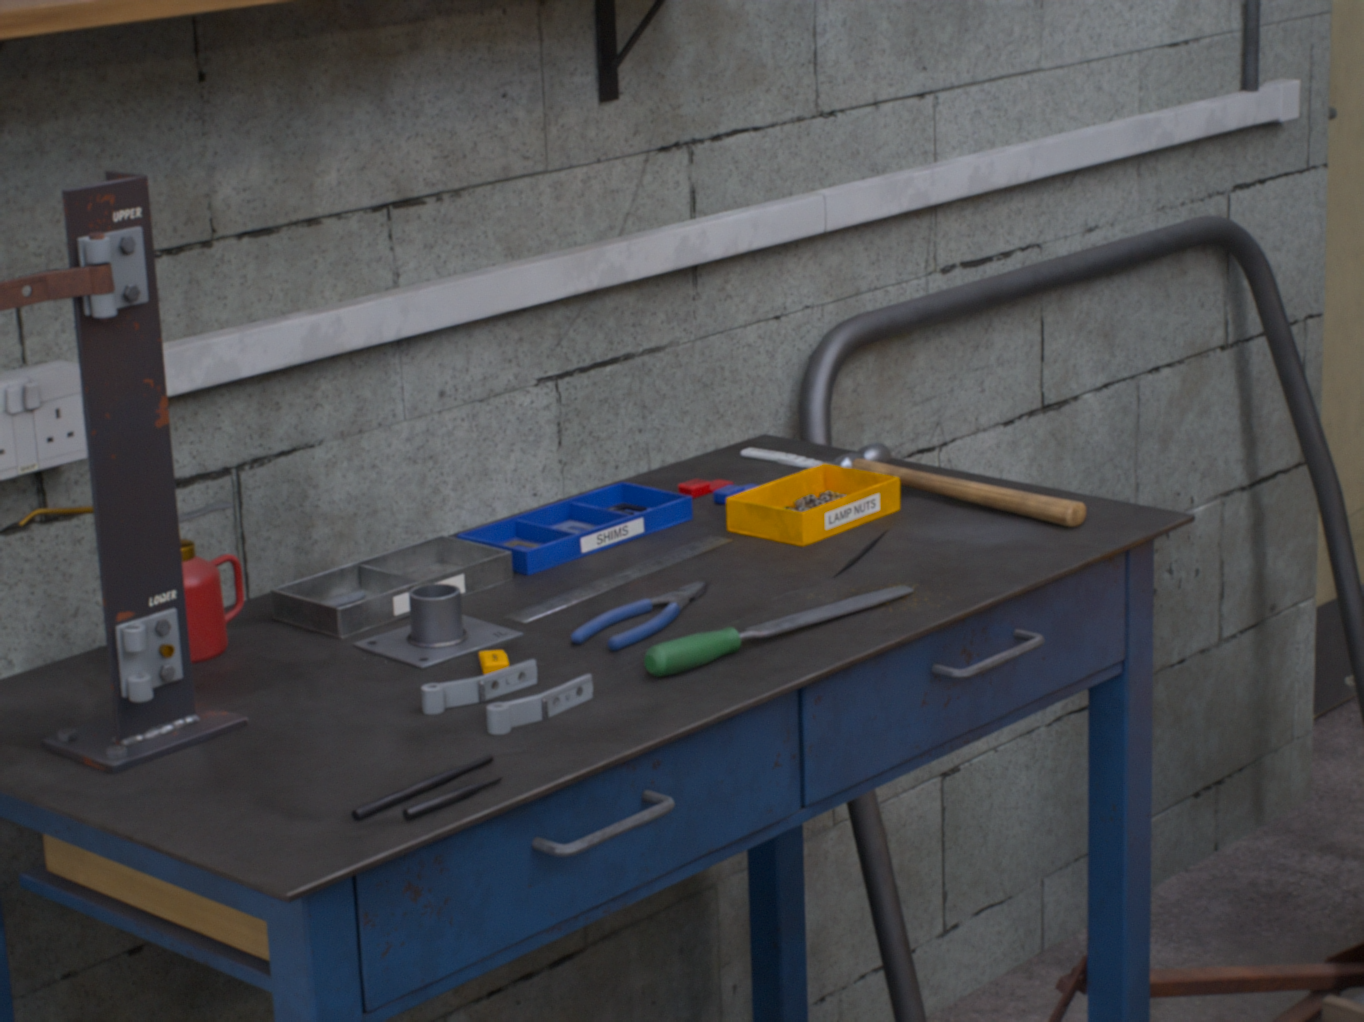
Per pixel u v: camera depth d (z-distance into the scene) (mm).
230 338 2734
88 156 2615
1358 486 4838
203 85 2700
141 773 2317
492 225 3005
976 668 2649
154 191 2676
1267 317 4084
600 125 3102
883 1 3425
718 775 2452
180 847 2163
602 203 3123
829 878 3630
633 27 3115
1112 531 2865
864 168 3450
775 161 3326
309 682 2516
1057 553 2800
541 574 2798
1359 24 4591
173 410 2735
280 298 2810
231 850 2154
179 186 2696
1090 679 2871
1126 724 2928
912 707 2645
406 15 2870
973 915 3885
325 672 2540
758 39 3269
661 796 2370
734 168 3275
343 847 2151
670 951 3420
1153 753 4164
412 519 2991
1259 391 4220
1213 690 4261
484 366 3031
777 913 3339
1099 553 2795
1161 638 4127
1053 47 3697
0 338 2577
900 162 3500
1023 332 3749
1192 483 4123
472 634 2618
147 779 2303
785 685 2462
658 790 2397
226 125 2726
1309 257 4260
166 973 2844
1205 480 4148
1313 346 4313
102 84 2613
